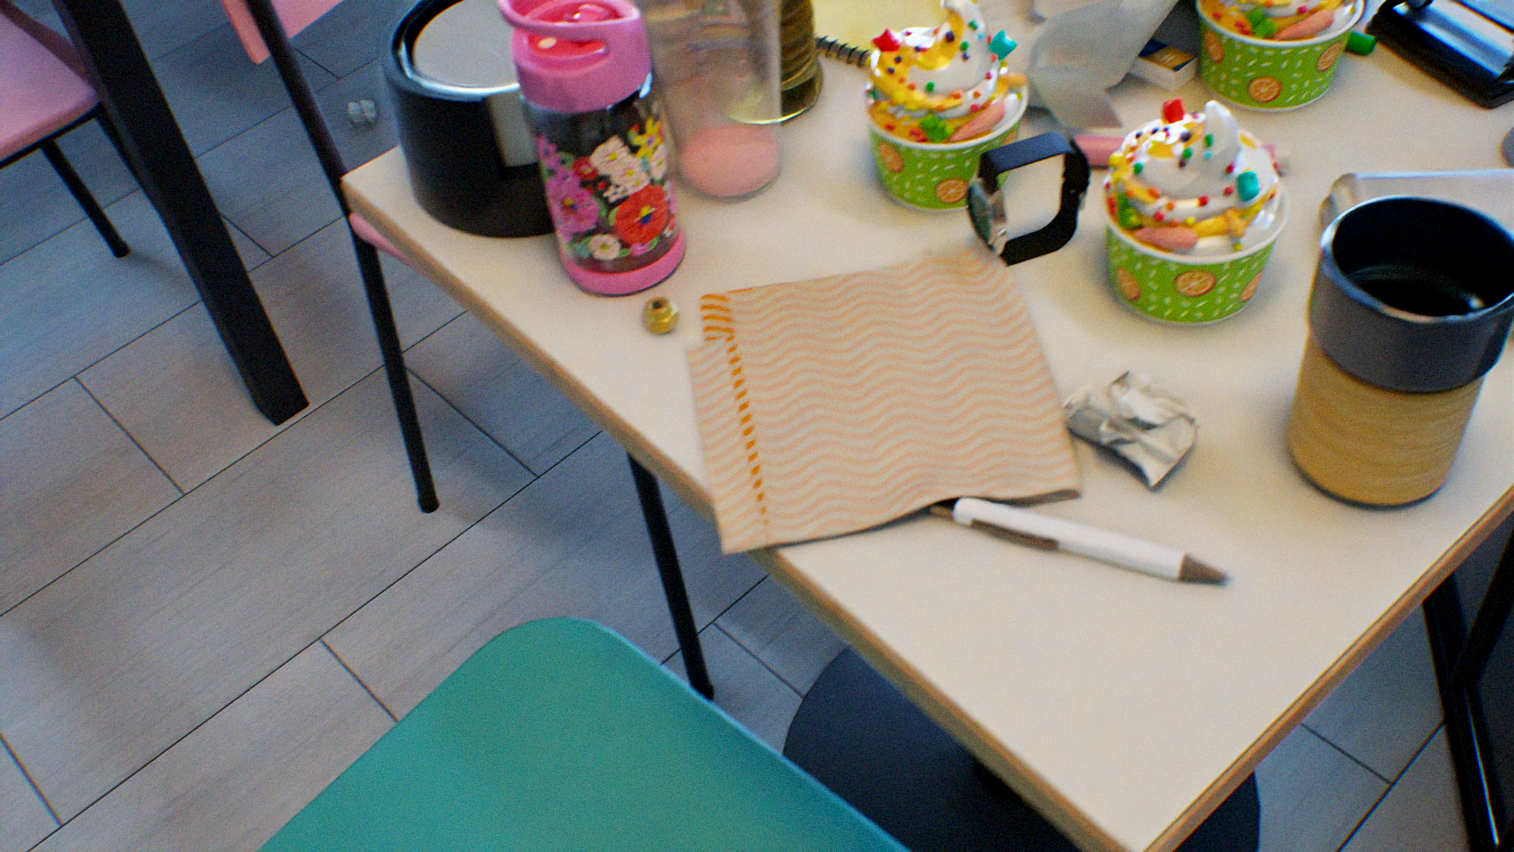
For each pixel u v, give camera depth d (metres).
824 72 0.968
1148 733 0.619
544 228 0.878
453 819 0.941
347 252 2.070
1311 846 1.348
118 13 1.452
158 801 1.497
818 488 0.722
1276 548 0.677
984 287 0.805
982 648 0.655
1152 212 0.738
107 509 1.779
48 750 1.551
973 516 0.695
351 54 2.419
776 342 0.794
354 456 1.800
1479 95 0.876
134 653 1.627
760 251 0.853
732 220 0.874
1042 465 0.713
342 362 1.916
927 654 0.656
